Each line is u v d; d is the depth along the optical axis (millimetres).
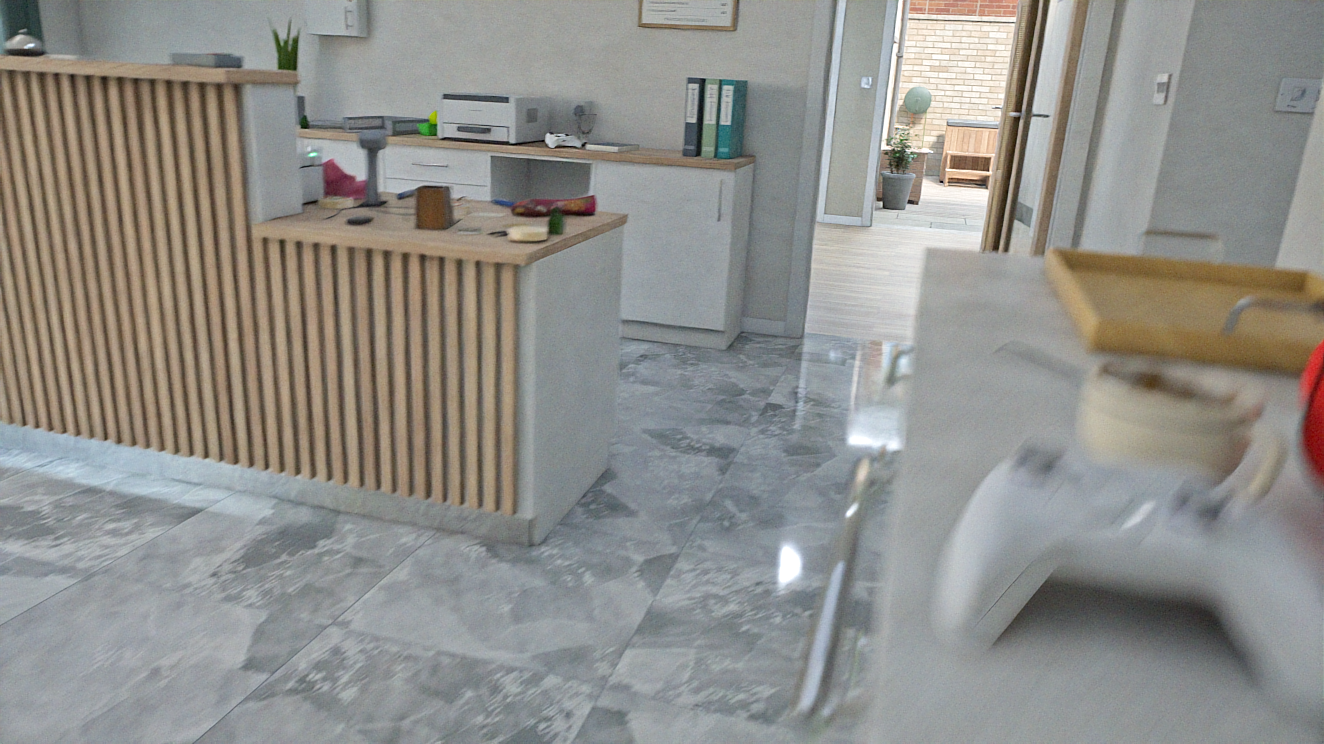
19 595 2003
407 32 4473
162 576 2104
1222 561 375
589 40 4243
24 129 2329
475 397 2185
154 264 2340
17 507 2382
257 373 2345
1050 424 647
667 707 1756
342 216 2362
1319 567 372
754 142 4167
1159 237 2742
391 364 2244
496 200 2695
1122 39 3553
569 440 2450
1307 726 344
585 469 2609
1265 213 2650
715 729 1704
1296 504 537
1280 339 792
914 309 5040
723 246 3903
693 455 2935
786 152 4140
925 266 1202
